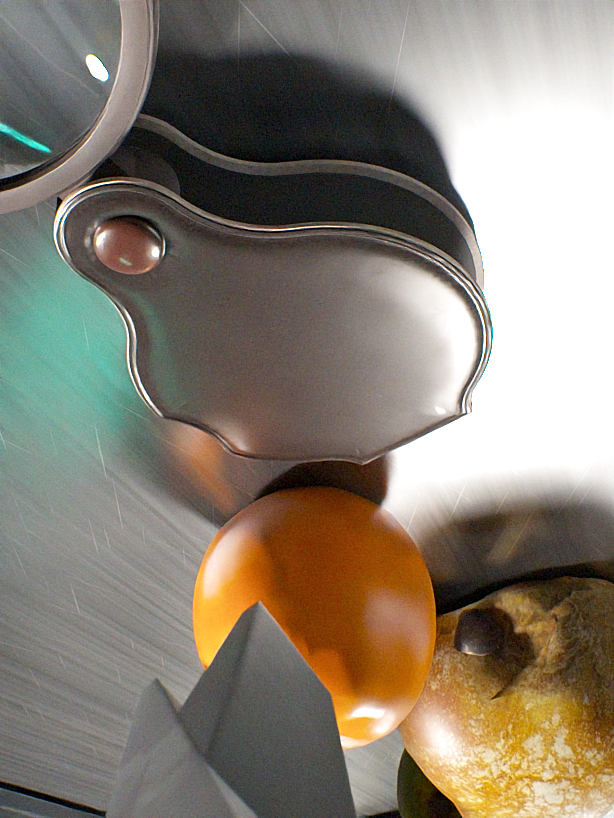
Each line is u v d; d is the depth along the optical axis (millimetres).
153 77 131
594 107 141
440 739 291
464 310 154
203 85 133
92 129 125
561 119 143
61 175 131
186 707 55
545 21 128
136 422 204
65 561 260
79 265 140
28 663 327
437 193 150
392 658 209
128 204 130
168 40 126
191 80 132
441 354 163
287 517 214
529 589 288
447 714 289
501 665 286
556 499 250
